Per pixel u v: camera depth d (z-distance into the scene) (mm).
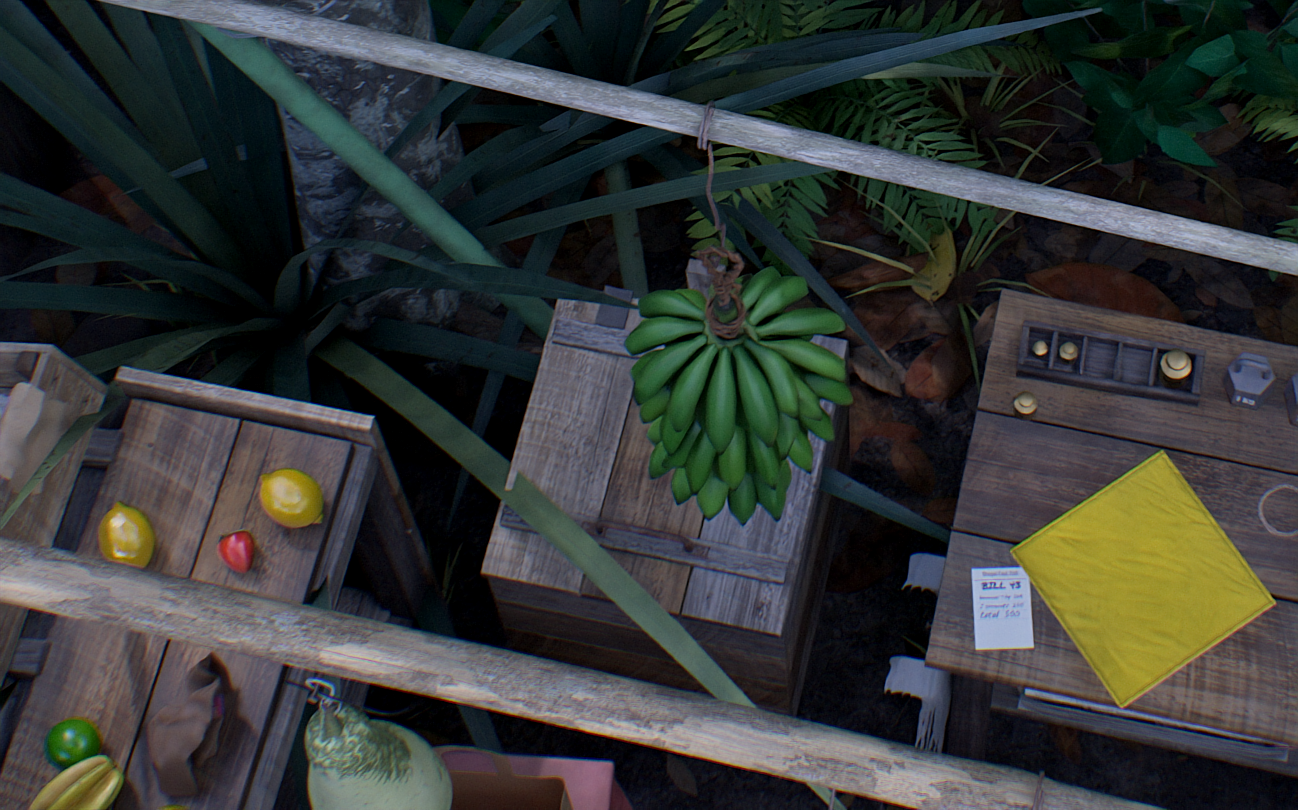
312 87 4161
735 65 4666
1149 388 3885
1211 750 4241
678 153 4795
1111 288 4779
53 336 4776
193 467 3714
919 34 4797
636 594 3867
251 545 3637
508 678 2467
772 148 2698
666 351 3105
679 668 4248
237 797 3530
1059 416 3895
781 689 4231
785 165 3858
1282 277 4827
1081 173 4913
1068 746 4482
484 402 4462
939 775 2466
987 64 4816
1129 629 3766
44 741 3560
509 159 4647
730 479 3228
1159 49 4324
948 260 4814
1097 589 3789
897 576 4601
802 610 4222
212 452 3723
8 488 3596
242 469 3712
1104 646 3756
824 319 3188
